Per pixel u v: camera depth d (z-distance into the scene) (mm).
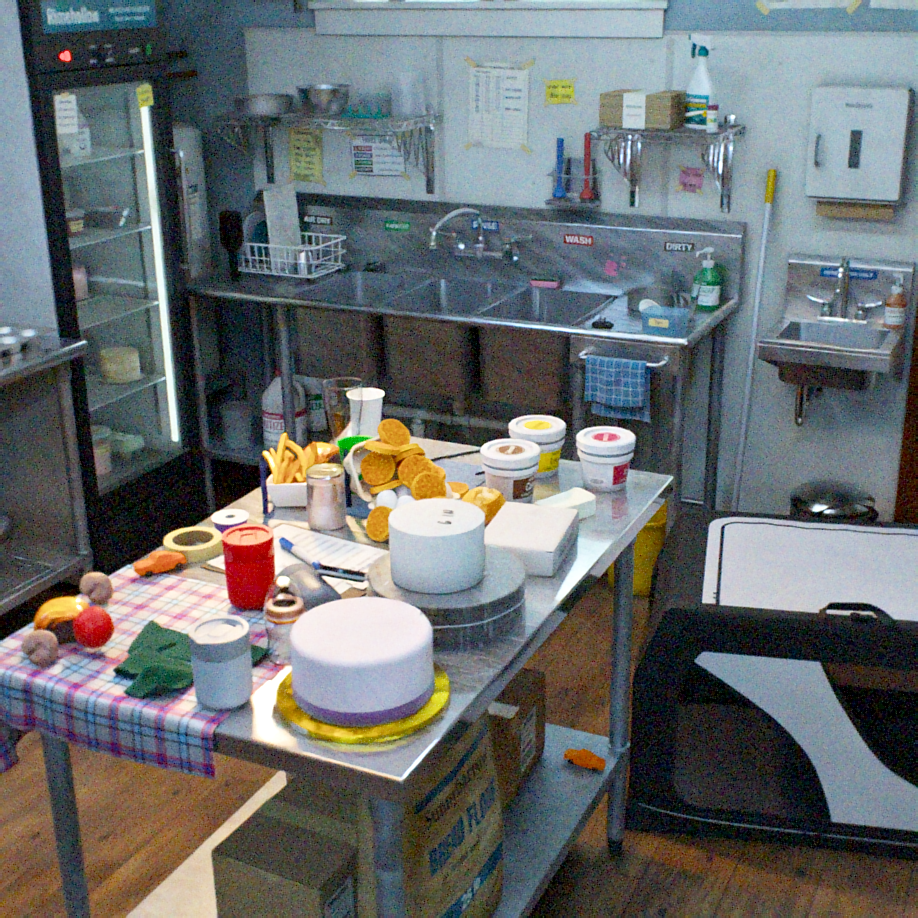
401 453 2500
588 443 2598
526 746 2733
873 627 2770
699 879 2884
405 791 1710
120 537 4275
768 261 4131
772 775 3195
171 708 1867
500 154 4406
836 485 3972
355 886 2293
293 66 4637
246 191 4893
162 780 3262
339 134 4645
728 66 3994
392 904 1873
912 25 3741
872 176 3807
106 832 3067
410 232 4593
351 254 4725
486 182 4460
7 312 3982
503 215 4433
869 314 4021
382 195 4648
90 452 4060
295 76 4647
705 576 2990
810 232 4046
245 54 4709
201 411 4628
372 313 4136
